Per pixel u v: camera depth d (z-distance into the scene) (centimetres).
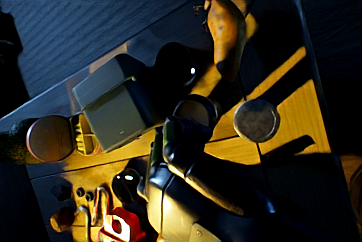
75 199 59.5
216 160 10.2
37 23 178.8
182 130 14.8
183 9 34.3
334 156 27.9
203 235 9.4
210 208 9.5
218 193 9.2
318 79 27.5
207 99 25.3
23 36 192.3
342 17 83.3
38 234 73.9
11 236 86.6
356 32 82.1
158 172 11.5
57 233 68.2
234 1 30.4
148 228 47.4
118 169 48.6
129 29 133.9
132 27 132.5
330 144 27.8
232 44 25.1
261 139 19.8
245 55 30.9
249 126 20.1
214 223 9.2
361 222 79.2
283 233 7.8
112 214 45.8
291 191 31.1
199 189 9.8
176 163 10.4
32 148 43.4
